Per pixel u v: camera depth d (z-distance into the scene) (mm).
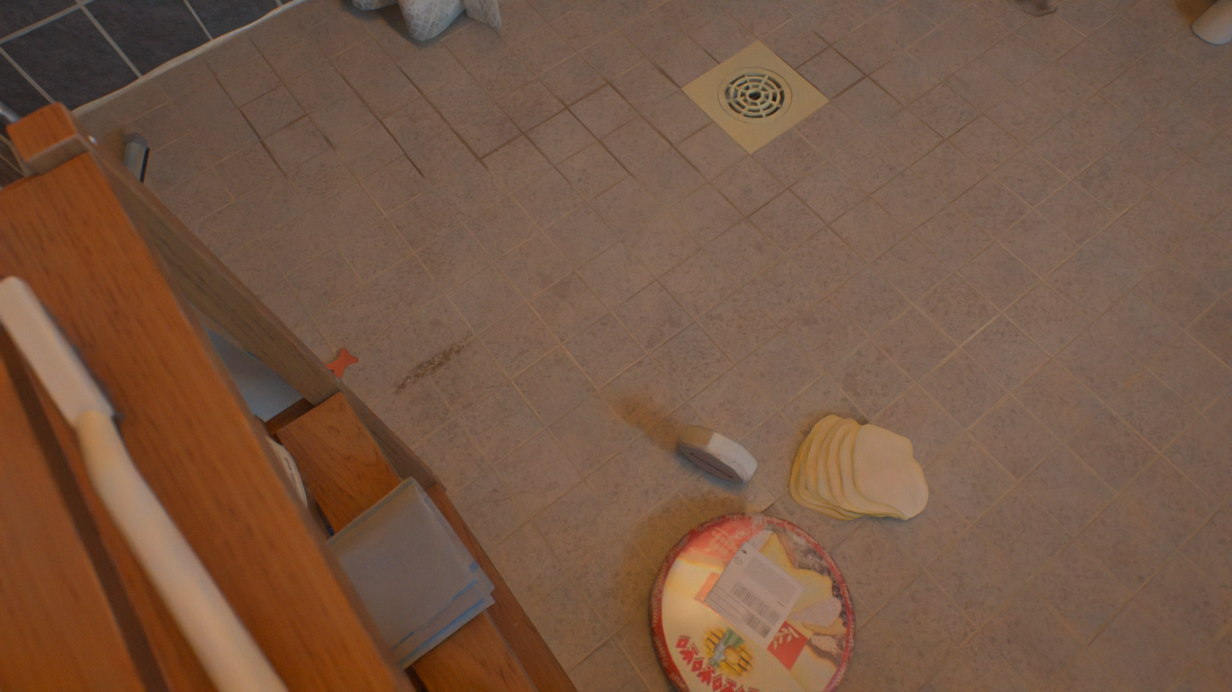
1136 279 1229
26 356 305
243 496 312
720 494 1097
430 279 1264
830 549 1060
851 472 1073
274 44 1506
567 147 1377
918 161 1343
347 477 682
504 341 1211
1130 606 1017
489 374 1187
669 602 989
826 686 942
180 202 1346
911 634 1009
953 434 1126
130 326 347
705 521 1043
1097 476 1094
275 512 308
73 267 362
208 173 1373
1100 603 1020
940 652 999
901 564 1048
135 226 373
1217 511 1068
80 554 303
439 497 1045
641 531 1077
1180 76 1410
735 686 944
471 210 1322
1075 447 1113
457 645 619
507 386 1178
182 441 323
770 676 948
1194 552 1045
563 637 1019
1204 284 1223
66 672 284
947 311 1214
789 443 1127
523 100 1428
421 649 603
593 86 1439
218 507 310
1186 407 1134
